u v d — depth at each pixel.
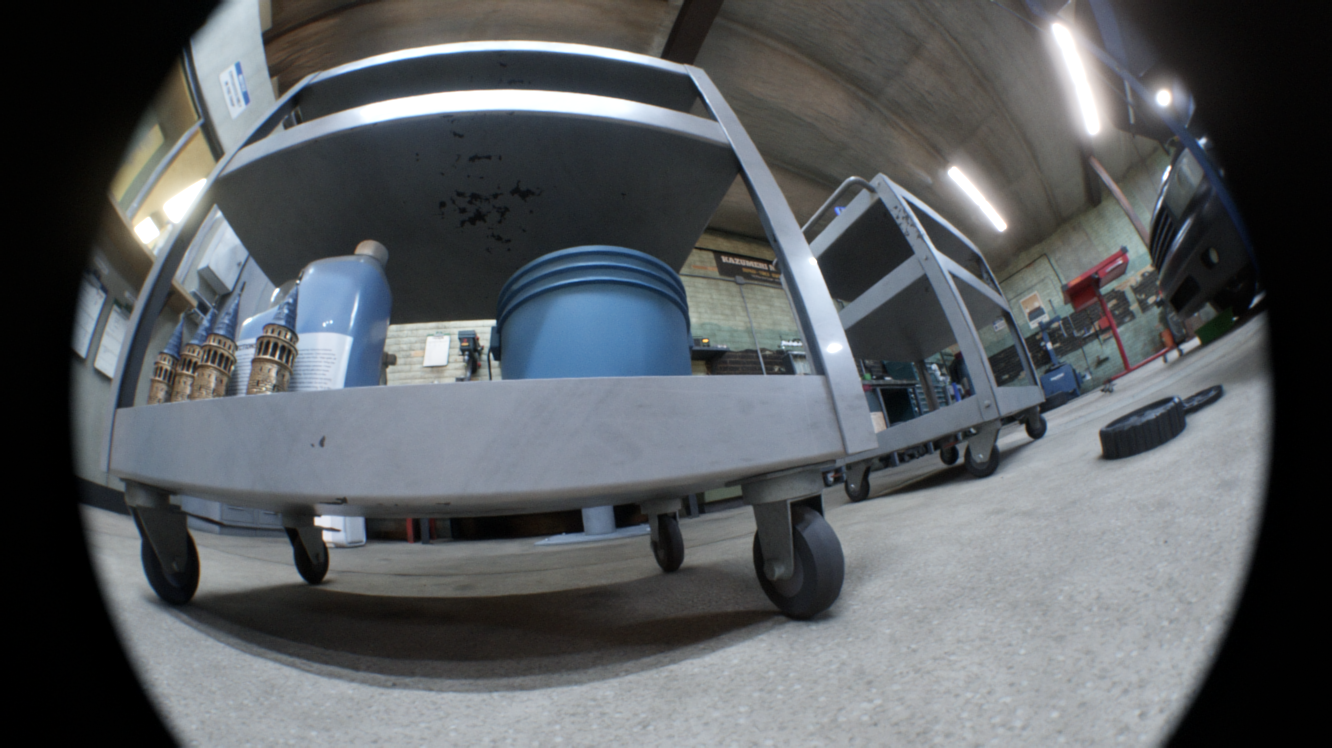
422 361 2.389
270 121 0.146
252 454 0.097
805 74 1.937
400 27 1.020
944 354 5.096
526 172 0.339
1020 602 0.111
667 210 0.451
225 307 0.712
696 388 0.211
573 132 0.302
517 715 0.126
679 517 2.429
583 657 0.215
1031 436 0.816
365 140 0.205
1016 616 0.102
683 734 0.112
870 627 0.178
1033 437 0.808
